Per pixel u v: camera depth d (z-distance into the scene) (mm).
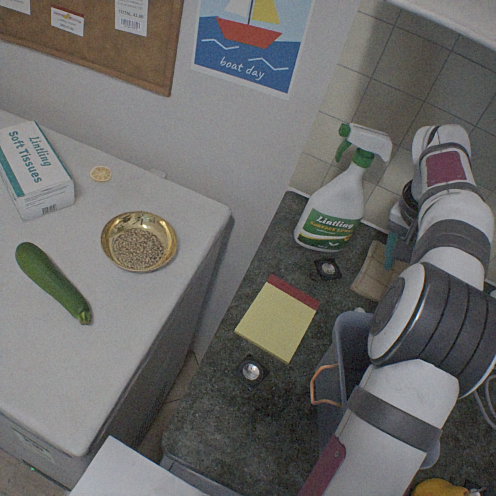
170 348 1000
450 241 257
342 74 716
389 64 667
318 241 810
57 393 644
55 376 661
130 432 994
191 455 566
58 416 621
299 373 662
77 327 721
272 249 819
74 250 823
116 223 859
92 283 782
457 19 313
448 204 280
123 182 961
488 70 593
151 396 1069
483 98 626
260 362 665
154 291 792
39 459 922
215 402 614
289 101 807
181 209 934
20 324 707
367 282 796
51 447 681
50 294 728
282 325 705
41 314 726
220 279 1275
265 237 851
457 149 386
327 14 665
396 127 735
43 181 827
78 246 830
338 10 652
